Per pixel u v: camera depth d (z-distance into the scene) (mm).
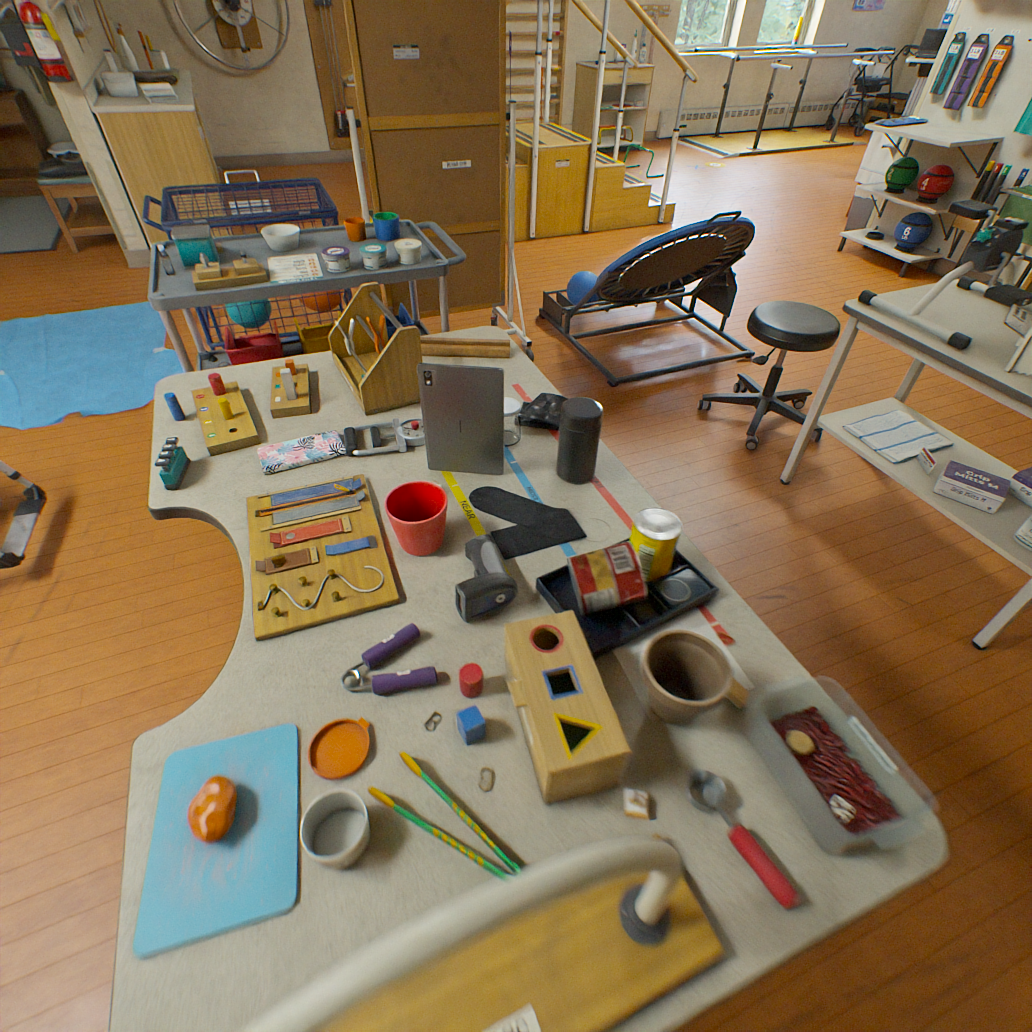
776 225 4880
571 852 678
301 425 1299
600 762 671
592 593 855
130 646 1742
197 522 2134
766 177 6043
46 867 1321
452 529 1066
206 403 1311
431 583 970
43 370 2881
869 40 7599
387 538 1046
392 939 334
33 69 4015
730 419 2717
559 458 1150
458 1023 554
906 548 2117
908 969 1220
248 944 610
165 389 1395
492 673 848
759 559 2060
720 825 703
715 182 5868
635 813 701
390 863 666
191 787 718
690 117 7220
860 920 1278
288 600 920
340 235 1903
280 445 1217
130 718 1578
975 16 3582
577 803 718
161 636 1770
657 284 3156
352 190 5375
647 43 6583
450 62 2320
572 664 754
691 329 3410
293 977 591
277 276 1637
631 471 2413
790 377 3017
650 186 4608
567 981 578
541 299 3683
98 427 2554
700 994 588
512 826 697
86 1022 1134
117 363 2957
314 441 1230
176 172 3679
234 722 785
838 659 1763
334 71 5647
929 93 3895
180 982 588
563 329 3280
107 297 3533
